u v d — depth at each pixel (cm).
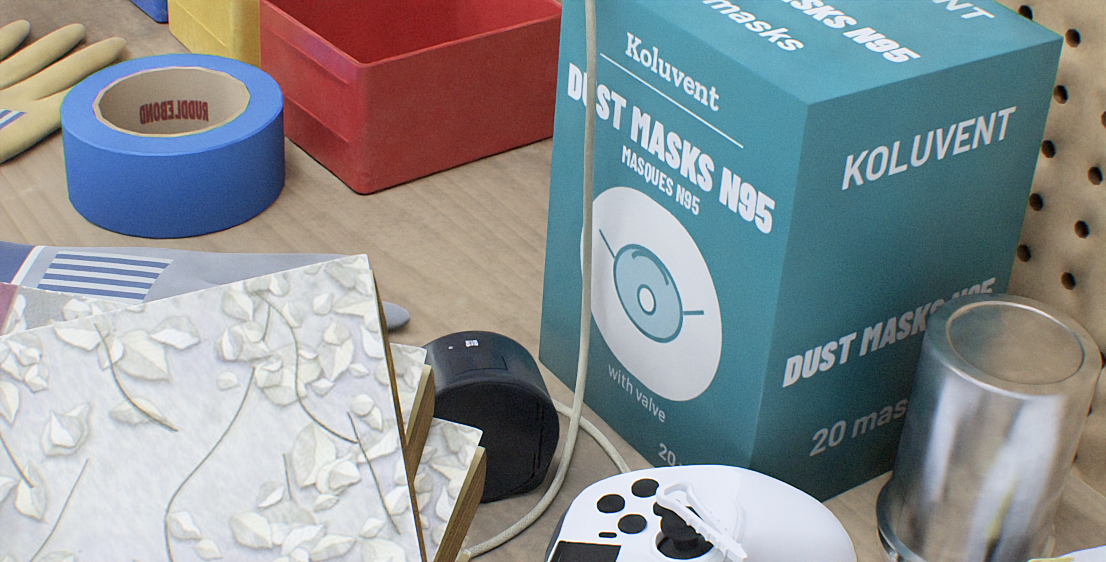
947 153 56.7
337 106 81.1
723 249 57.1
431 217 80.8
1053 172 63.6
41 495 43.2
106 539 42.5
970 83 55.5
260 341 44.5
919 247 58.6
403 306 73.9
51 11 100.6
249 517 42.6
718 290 58.0
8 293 49.4
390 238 78.9
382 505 42.5
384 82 79.2
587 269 64.1
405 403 46.2
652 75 57.8
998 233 61.3
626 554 54.3
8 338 45.2
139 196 76.4
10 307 49.2
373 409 43.6
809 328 57.1
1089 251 63.2
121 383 44.4
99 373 44.6
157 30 98.5
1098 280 63.2
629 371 64.6
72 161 77.7
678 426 62.6
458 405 59.6
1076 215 63.2
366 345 44.3
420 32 93.1
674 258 59.8
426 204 81.9
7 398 44.5
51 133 86.5
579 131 63.0
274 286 45.1
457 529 48.4
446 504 47.4
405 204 81.8
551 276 67.9
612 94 60.3
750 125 53.8
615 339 64.9
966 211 59.3
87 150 76.1
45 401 44.4
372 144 80.7
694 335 60.0
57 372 44.7
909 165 55.8
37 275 71.8
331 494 42.7
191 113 84.5
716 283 58.0
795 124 51.8
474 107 83.8
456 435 48.6
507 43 83.1
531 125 87.1
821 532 56.3
